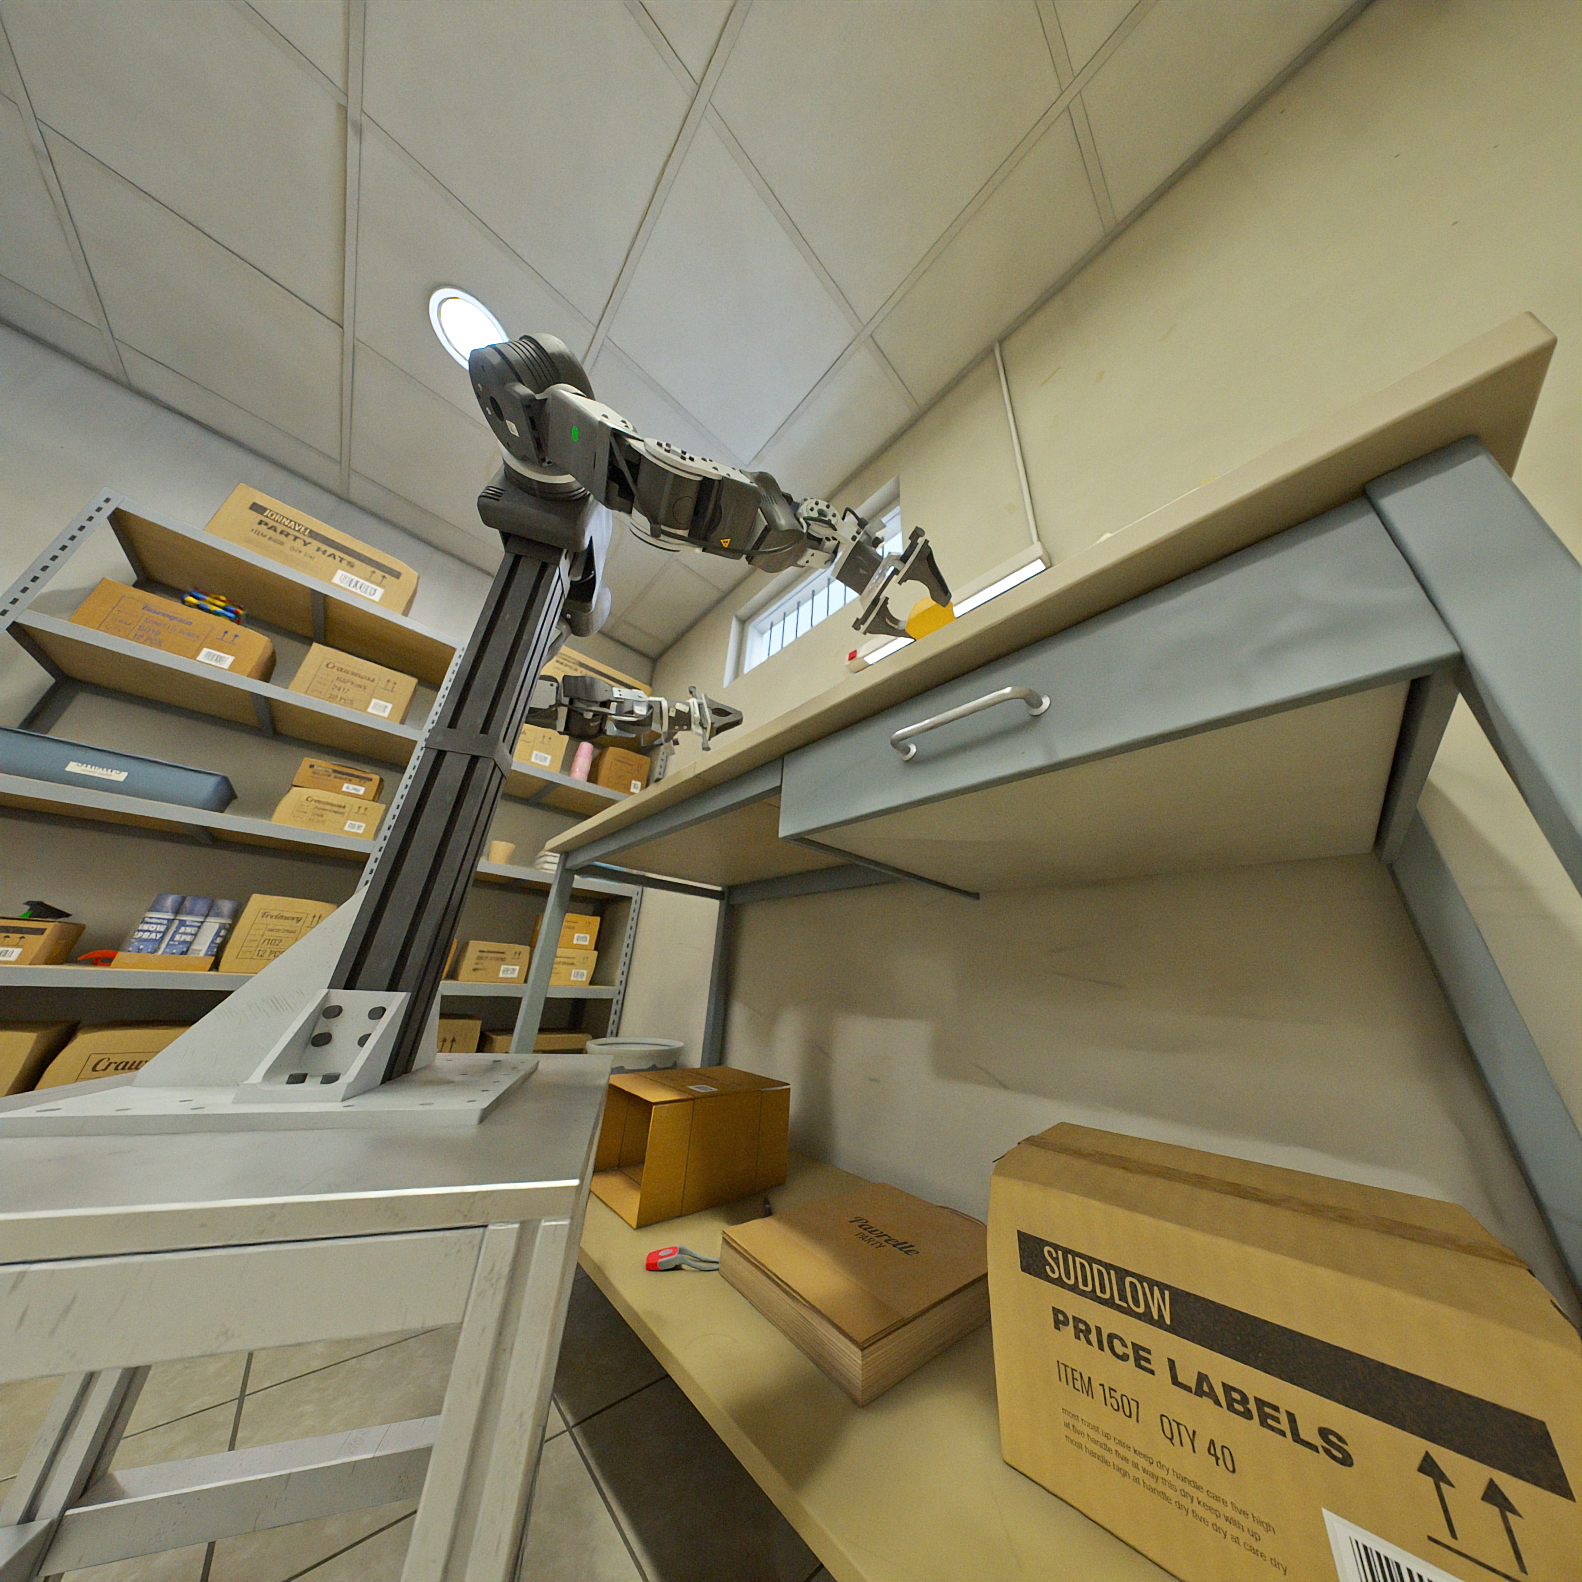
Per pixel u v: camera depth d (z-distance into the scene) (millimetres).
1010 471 1269
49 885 1355
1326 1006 596
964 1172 838
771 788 641
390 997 390
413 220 1286
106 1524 386
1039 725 381
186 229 1325
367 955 408
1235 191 1033
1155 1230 364
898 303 1394
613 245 1311
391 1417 628
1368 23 932
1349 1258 322
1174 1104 669
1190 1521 312
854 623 694
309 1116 302
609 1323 818
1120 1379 352
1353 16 955
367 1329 208
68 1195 205
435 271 1378
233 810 1632
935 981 986
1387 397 251
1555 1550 237
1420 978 551
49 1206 196
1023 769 379
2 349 1533
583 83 1074
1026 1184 429
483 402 508
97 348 1599
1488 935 527
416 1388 673
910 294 1374
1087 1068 754
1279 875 662
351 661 1684
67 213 1305
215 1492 407
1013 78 1041
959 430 1480
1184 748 343
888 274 1336
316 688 1602
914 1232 646
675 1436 623
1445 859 564
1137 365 1080
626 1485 560
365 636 1854
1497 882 533
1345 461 265
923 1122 916
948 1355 490
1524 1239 462
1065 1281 388
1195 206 1096
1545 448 603
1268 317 901
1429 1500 261
